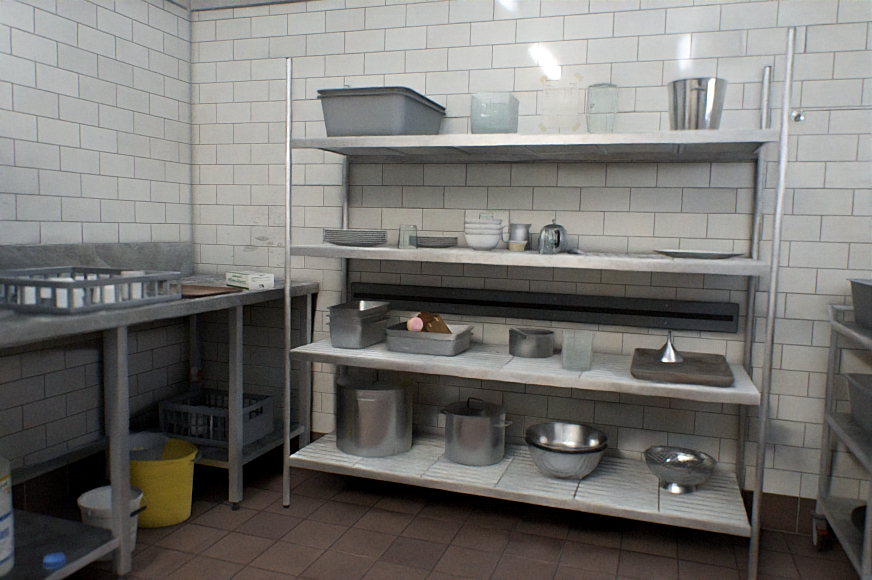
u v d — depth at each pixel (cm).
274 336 336.3
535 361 262.5
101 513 228.5
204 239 344.9
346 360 264.7
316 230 324.2
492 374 246.3
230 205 338.3
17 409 257.0
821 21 250.8
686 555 247.1
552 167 286.4
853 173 251.4
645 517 233.0
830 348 248.4
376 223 314.0
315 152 321.0
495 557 241.9
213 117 337.4
